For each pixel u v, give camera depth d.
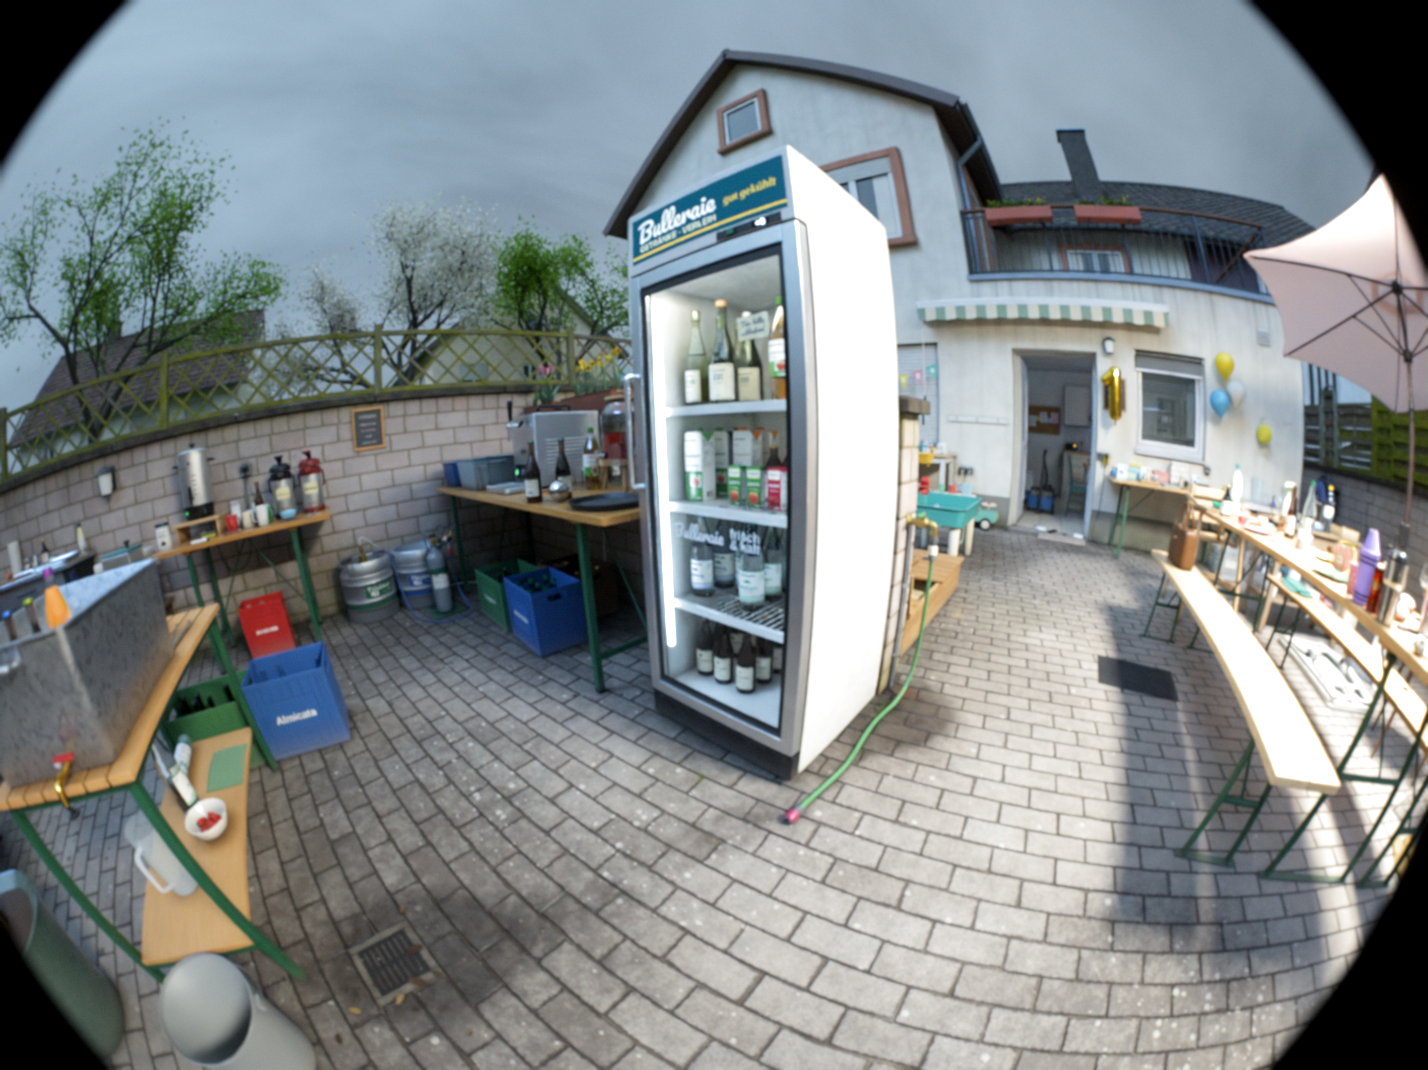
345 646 2.072
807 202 0.833
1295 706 0.330
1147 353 2.685
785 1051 0.436
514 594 2.165
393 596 2.566
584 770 1.304
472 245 4.460
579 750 1.403
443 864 0.870
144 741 0.308
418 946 0.607
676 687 1.482
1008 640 1.920
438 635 2.279
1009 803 0.957
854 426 1.098
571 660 2.039
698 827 1.071
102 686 0.251
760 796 1.174
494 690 1.760
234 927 0.336
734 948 0.694
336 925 0.582
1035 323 3.516
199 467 1.518
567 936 0.720
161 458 1.452
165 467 1.485
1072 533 3.973
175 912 0.264
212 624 0.859
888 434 1.280
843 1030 0.461
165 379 1.397
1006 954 0.517
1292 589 0.806
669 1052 0.450
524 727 1.518
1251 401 1.821
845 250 0.976
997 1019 0.372
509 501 1.884
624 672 1.928
